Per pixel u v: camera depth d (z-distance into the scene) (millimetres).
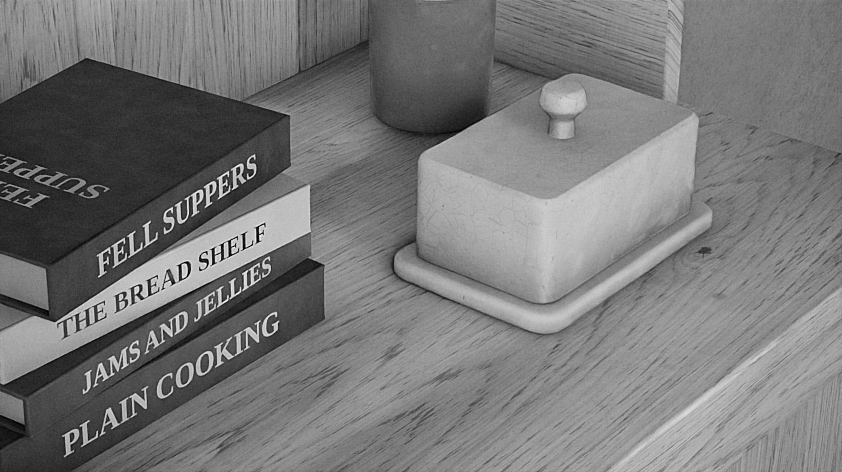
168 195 1074
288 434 1093
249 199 1133
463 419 1108
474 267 1204
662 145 1231
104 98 1167
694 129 1256
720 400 1148
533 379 1143
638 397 1129
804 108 2178
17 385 1025
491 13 1378
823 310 1220
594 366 1155
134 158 1105
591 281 1211
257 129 1137
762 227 1296
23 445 1028
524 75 1482
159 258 1078
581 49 1450
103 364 1056
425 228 1217
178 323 1098
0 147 1113
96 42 1312
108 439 1076
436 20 1355
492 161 1199
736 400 1164
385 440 1090
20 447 1026
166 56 1366
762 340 1182
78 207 1058
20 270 1024
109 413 1070
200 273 1105
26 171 1090
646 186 1231
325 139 1390
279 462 1072
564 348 1171
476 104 1397
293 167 1354
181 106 1160
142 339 1077
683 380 1144
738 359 1164
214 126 1140
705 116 1430
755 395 1212
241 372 1144
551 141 1223
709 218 1284
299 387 1132
